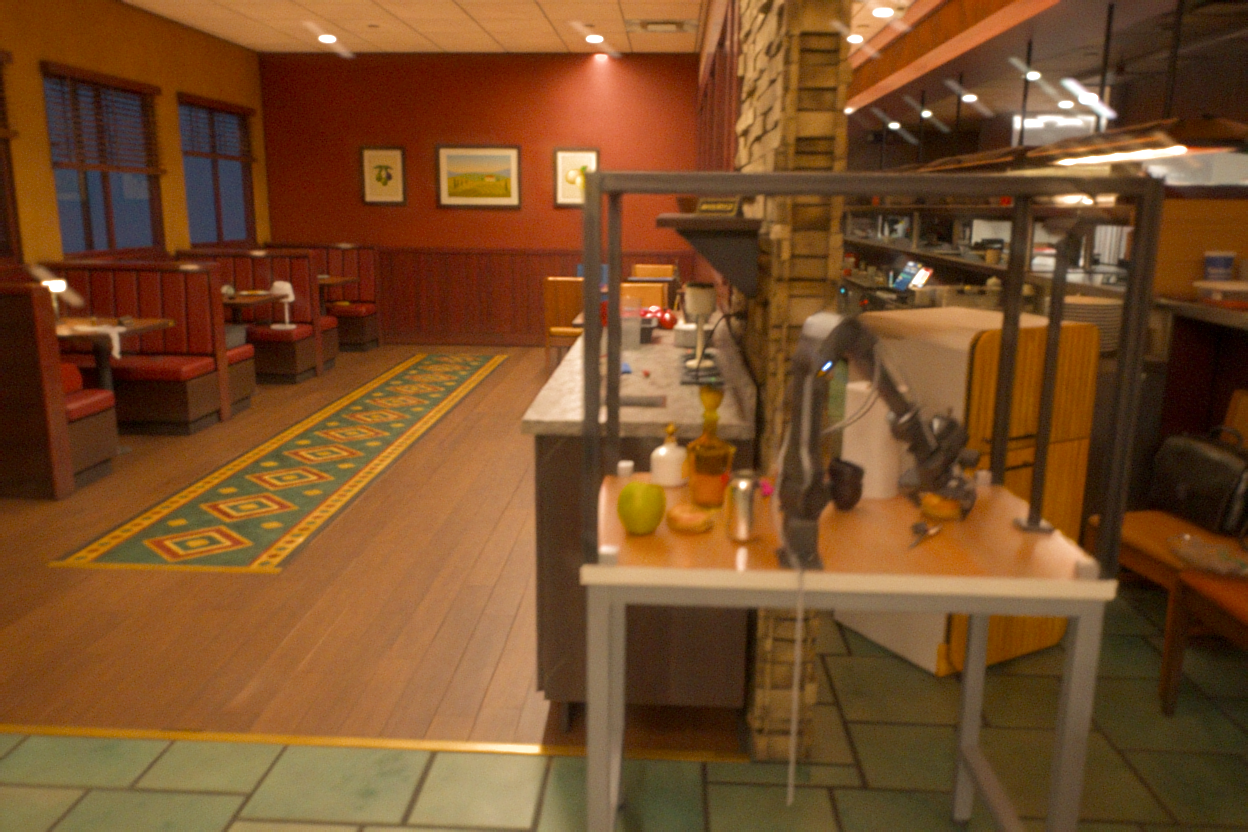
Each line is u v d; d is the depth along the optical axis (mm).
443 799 2435
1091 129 11793
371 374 8468
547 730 2759
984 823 2361
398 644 3289
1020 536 1848
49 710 2843
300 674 3073
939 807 2423
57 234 6602
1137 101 8572
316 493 4969
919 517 1956
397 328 10228
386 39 8904
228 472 5340
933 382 2992
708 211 2520
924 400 3032
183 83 8251
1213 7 5627
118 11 7269
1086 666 1672
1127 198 3956
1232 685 3060
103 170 7017
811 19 2220
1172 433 3679
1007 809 2052
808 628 2562
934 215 7192
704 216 2524
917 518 1950
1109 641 3363
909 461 3112
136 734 2716
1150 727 2807
